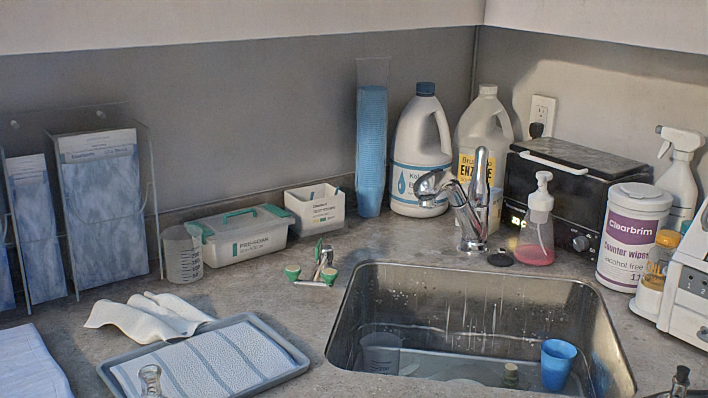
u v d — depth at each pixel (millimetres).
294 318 1158
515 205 1515
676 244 1137
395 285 1399
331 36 1482
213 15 976
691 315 1080
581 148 1475
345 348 1261
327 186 1540
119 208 1224
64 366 1013
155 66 1270
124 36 911
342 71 1528
